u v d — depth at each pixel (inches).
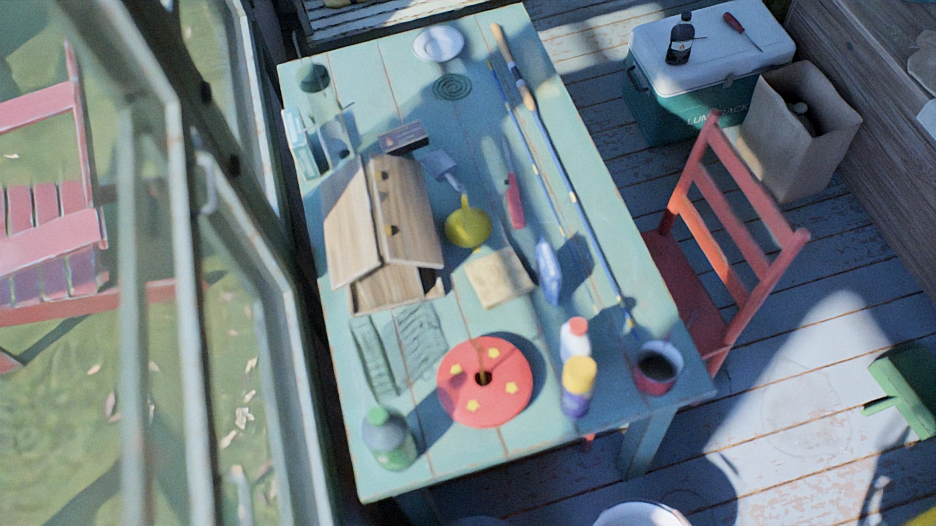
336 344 59.78
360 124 72.79
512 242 63.71
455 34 77.81
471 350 56.36
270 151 70.92
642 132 105.80
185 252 35.85
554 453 82.53
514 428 54.74
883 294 89.70
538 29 120.58
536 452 82.77
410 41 78.80
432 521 70.48
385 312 61.01
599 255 61.53
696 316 70.90
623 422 54.90
